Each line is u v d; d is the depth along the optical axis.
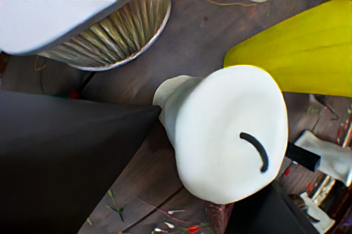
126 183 0.156
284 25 0.056
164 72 0.140
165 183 0.161
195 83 0.057
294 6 0.140
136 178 0.156
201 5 0.131
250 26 0.141
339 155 0.093
